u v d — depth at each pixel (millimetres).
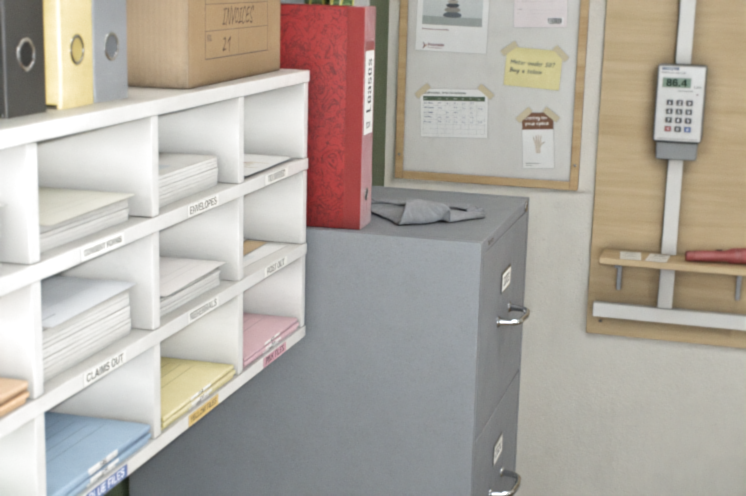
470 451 2112
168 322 1609
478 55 3703
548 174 3715
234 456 2234
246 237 2113
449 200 2417
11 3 1284
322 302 2133
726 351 3688
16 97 1307
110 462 1491
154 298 1565
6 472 1338
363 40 2051
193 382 1767
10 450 1331
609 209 3683
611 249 3685
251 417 2210
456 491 2133
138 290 1566
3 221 1281
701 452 3765
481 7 3673
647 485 3829
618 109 3621
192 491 2271
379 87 3732
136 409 1599
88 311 1447
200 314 1700
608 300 3735
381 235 2082
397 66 3790
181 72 1657
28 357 1304
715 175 3584
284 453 2206
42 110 1357
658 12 3541
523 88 3686
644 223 3663
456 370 2091
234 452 2233
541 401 3869
